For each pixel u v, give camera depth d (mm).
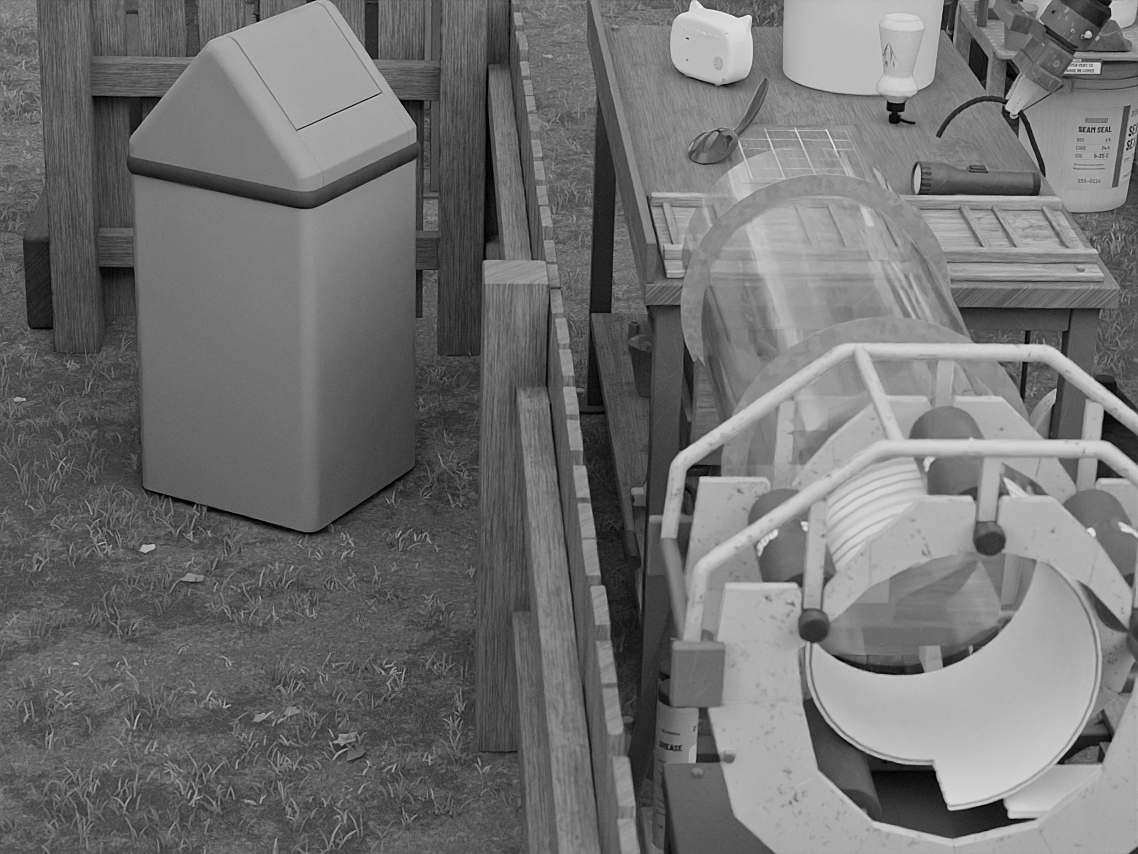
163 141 4450
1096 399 2636
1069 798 2552
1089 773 2662
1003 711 2705
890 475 2652
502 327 3693
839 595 2447
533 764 3479
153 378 4641
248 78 4342
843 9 4481
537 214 4079
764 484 2655
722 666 2448
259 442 4576
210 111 4382
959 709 2743
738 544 2420
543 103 6990
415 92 5217
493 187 5321
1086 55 5990
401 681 4142
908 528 2424
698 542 2677
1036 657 2722
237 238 4446
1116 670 2761
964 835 2674
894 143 4298
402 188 4604
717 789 2866
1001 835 2561
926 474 2527
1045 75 4084
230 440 4605
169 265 4536
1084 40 4088
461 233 5288
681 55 4600
